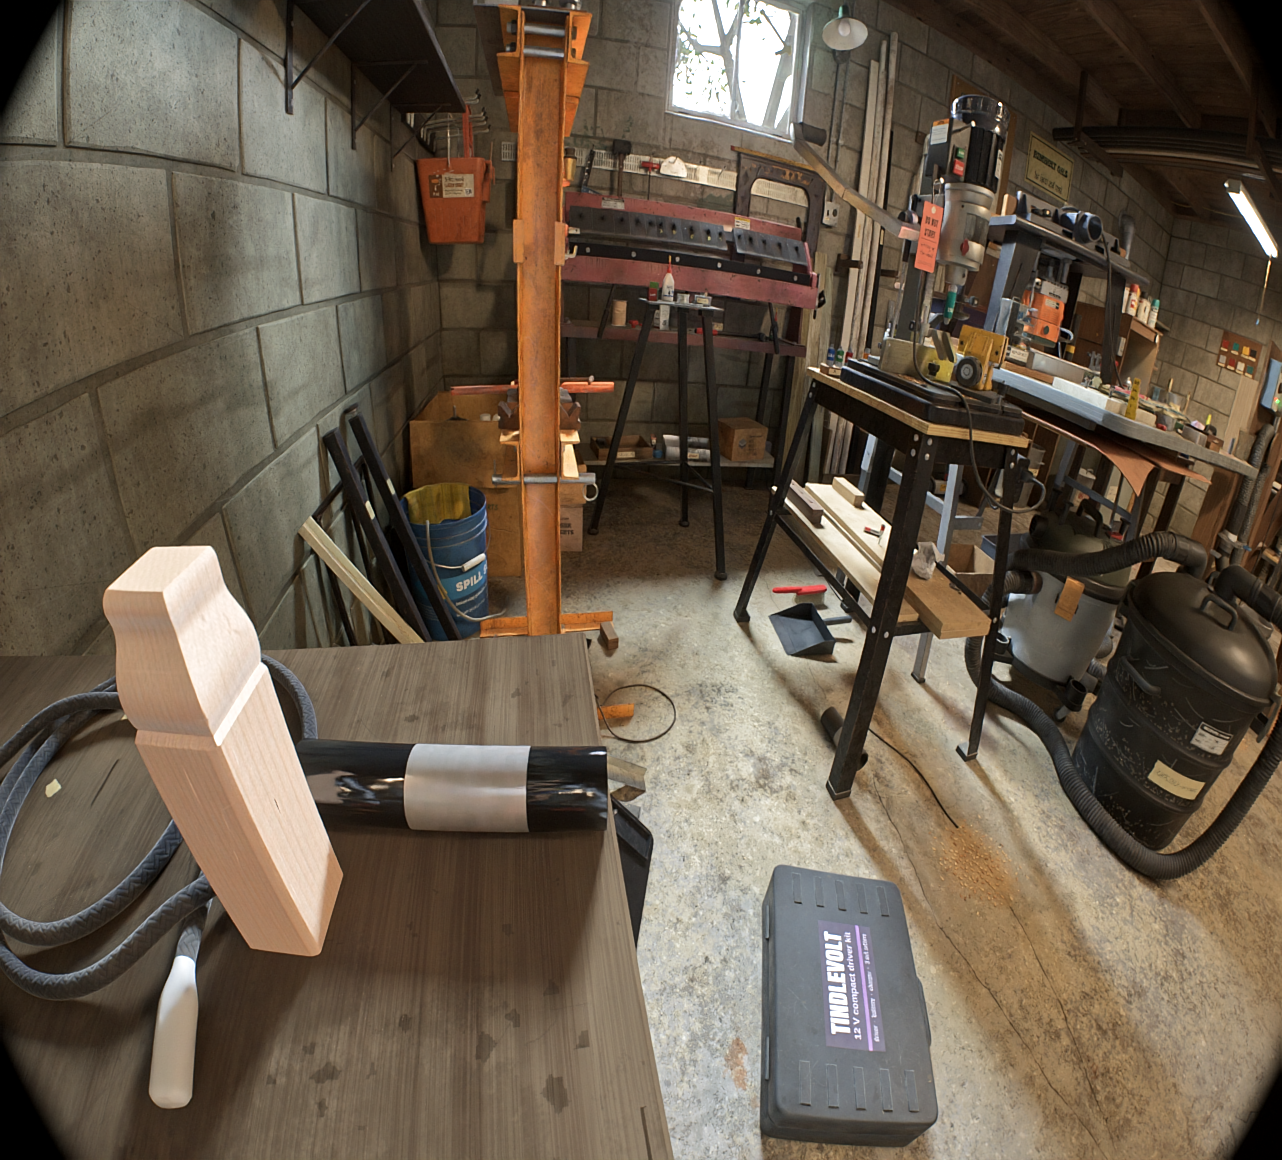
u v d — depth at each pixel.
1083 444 0.999
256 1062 0.105
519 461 0.978
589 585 1.946
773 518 1.620
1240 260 2.463
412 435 1.643
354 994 0.129
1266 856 0.935
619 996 0.143
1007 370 1.249
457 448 1.687
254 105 0.594
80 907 0.116
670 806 1.173
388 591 1.489
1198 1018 0.655
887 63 2.236
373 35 0.839
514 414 1.005
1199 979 0.724
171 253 0.462
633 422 2.804
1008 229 1.212
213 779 0.100
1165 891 0.933
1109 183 2.777
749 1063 0.744
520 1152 0.106
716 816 1.160
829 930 0.832
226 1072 0.100
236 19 0.489
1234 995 0.658
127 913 0.123
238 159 0.580
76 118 0.259
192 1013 0.103
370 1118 0.104
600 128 2.139
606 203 2.046
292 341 0.837
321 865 0.144
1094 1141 0.550
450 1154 0.102
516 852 0.179
